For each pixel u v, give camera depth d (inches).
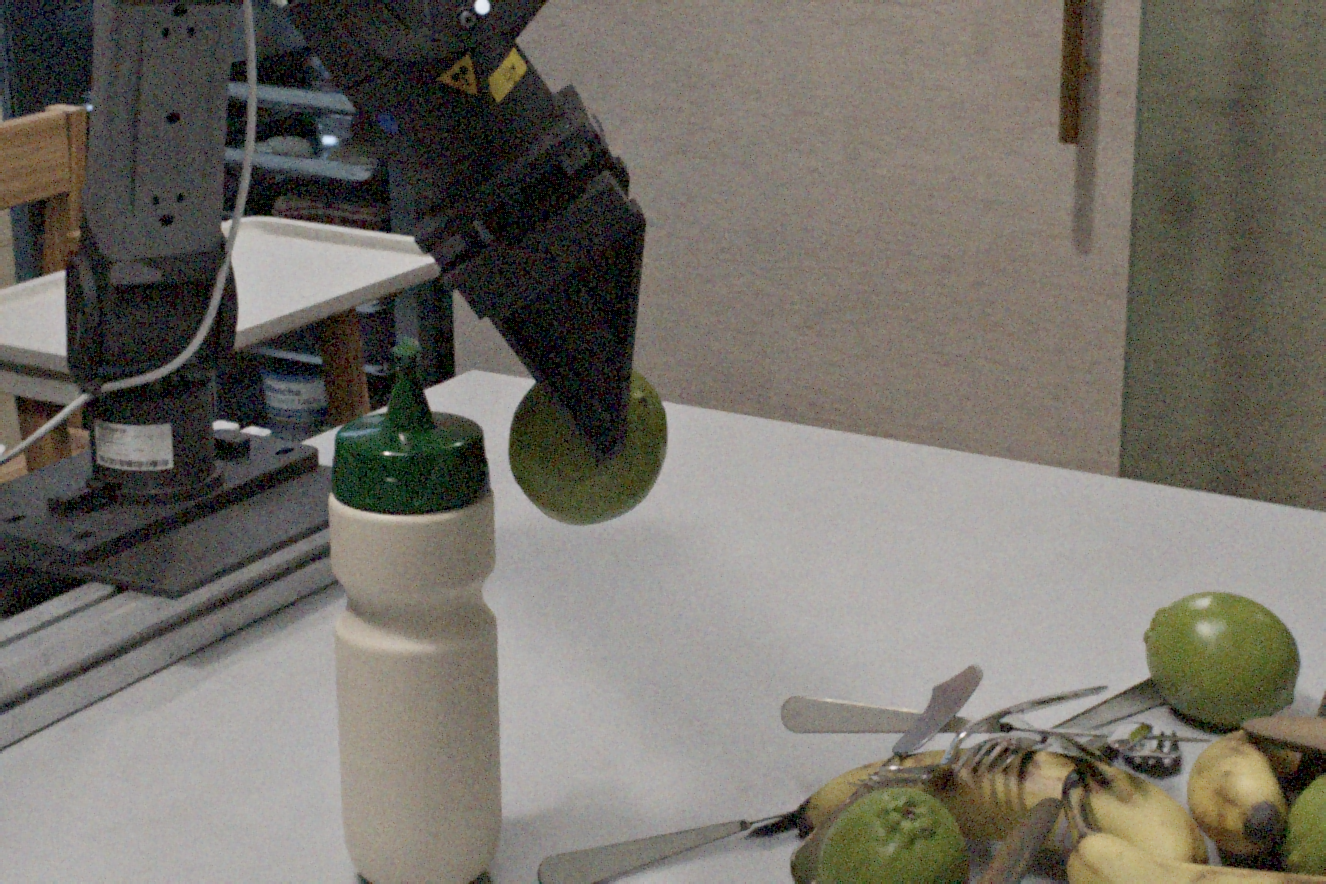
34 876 42.91
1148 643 48.32
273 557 53.57
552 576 55.83
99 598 50.65
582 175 37.65
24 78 159.57
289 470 56.27
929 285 127.60
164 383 53.99
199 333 52.00
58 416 53.12
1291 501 140.78
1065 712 48.85
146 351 52.35
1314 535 57.86
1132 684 50.07
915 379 129.39
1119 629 52.72
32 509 53.43
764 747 47.47
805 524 58.81
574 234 36.40
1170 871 38.27
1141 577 55.49
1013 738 42.56
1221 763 41.27
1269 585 54.98
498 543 57.79
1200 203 139.00
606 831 44.30
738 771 46.52
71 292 52.82
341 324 95.21
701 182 132.81
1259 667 47.04
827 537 57.99
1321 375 138.03
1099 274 122.78
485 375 70.24
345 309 87.57
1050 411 125.99
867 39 125.82
